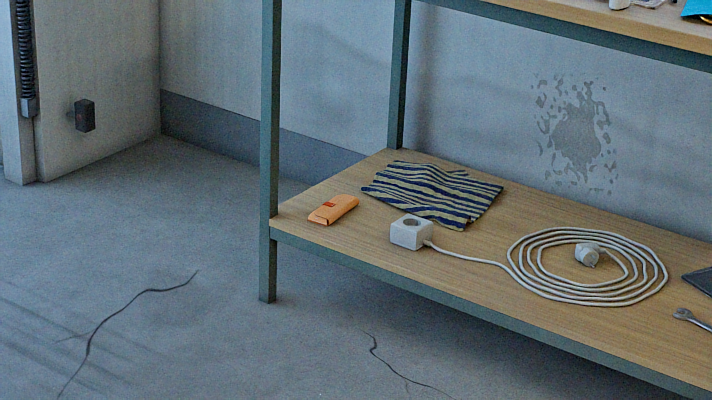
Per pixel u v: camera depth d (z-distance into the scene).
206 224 3.364
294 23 3.443
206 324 2.928
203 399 2.668
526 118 3.127
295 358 2.820
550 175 3.140
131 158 3.708
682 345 2.521
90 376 2.725
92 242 3.250
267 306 3.010
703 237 2.960
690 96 2.864
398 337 2.915
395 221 2.833
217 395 2.683
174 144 3.808
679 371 2.439
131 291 3.044
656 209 3.006
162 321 2.931
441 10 3.164
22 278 3.075
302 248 2.896
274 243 2.968
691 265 2.815
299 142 3.569
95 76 3.583
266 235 2.947
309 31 3.423
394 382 2.754
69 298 3.003
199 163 3.698
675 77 2.870
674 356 2.484
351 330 2.933
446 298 2.705
